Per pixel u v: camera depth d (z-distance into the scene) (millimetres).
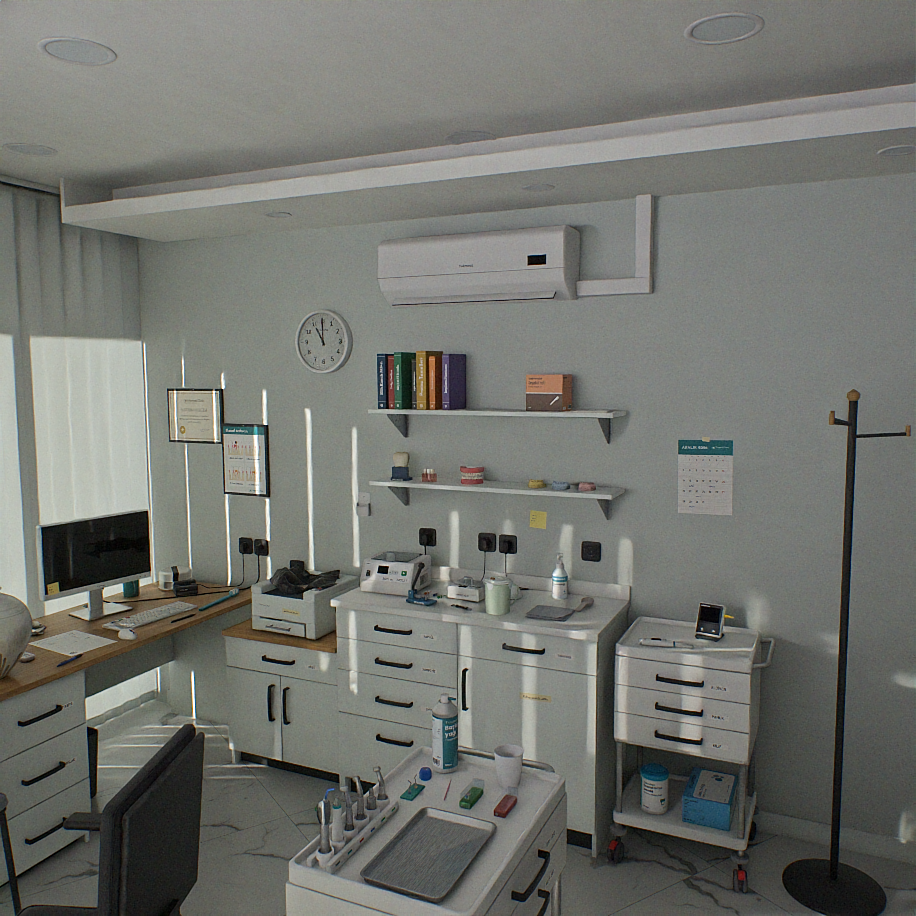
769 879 3019
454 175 2964
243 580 4308
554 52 2320
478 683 3279
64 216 3783
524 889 1741
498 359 3633
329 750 3667
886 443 3027
